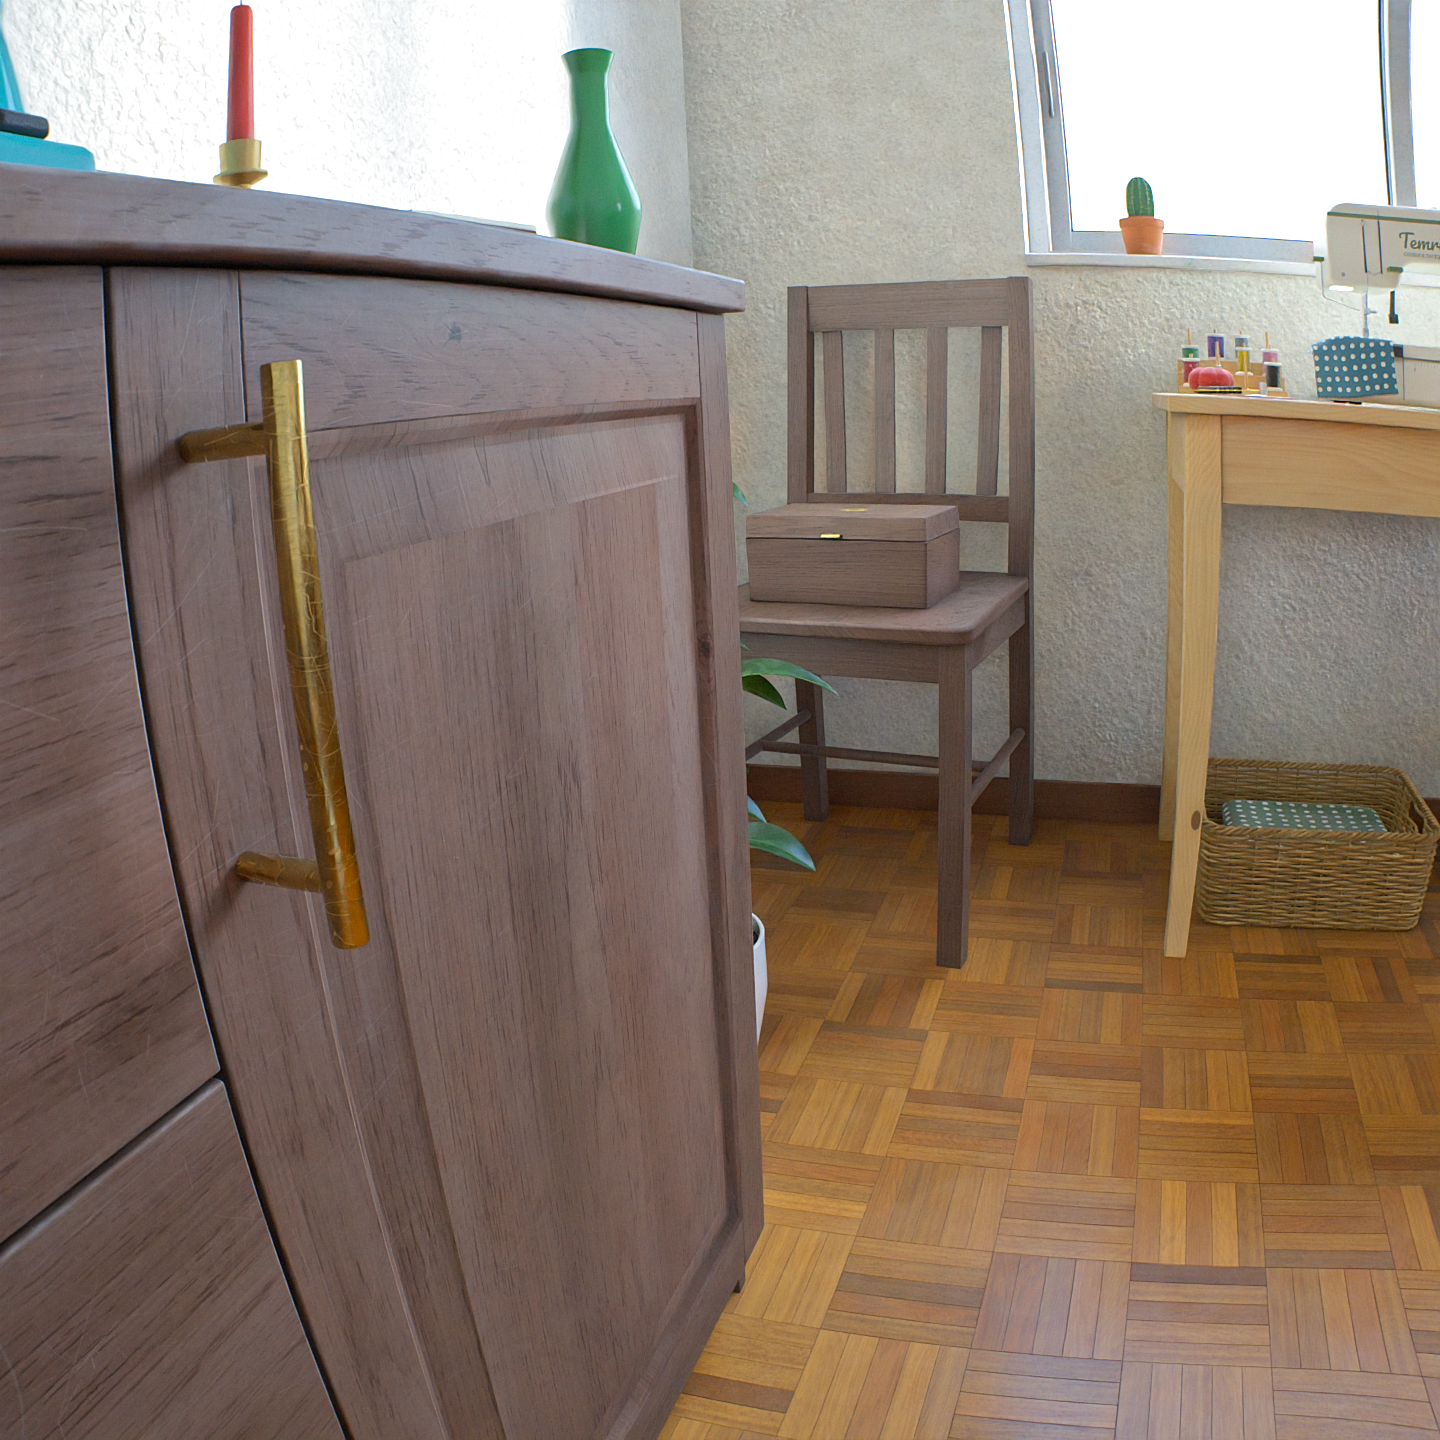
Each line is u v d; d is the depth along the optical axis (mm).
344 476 392
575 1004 577
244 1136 340
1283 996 1356
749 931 852
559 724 550
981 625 1453
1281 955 1460
